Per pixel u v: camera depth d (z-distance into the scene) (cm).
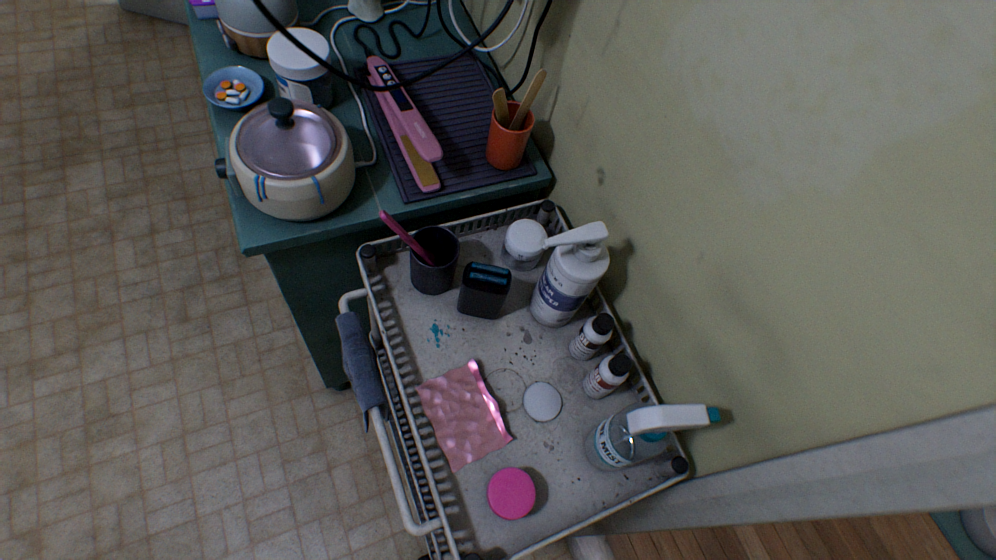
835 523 146.8
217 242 153.2
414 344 70.9
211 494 123.8
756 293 50.5
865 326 41.0
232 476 126.3
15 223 145.4
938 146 33.1
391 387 98.5
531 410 68.9
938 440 36.4
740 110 46.4
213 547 119.1
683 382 65.6
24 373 128.7
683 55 50.9
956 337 35.2
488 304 69.7
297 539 122.7
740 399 56.7
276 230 67.9
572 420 69.8
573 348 72.5
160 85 175.4
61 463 121.5
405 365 69.3
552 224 82.5
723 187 50.7
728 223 51.4
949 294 34.8
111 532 117.1
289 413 135.1
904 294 37.6
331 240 74.1
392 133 77.9
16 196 149.0
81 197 152.3
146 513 119.9
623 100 61.5
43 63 171.3
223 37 81.5
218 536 120.3
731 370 56.8
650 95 56.9
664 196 59.3
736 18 44.3
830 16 37.1
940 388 37.0
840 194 40.0
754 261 49.6
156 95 173.3
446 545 88.0
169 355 136.5
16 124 159.5
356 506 128.0
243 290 148.0
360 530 125.8
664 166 57.9
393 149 76.8
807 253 44.1
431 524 57.4
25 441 122.2
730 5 44.5
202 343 139.4
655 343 69.1
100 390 129.9
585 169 73.6
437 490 58.7
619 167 65.9
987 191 31.4
